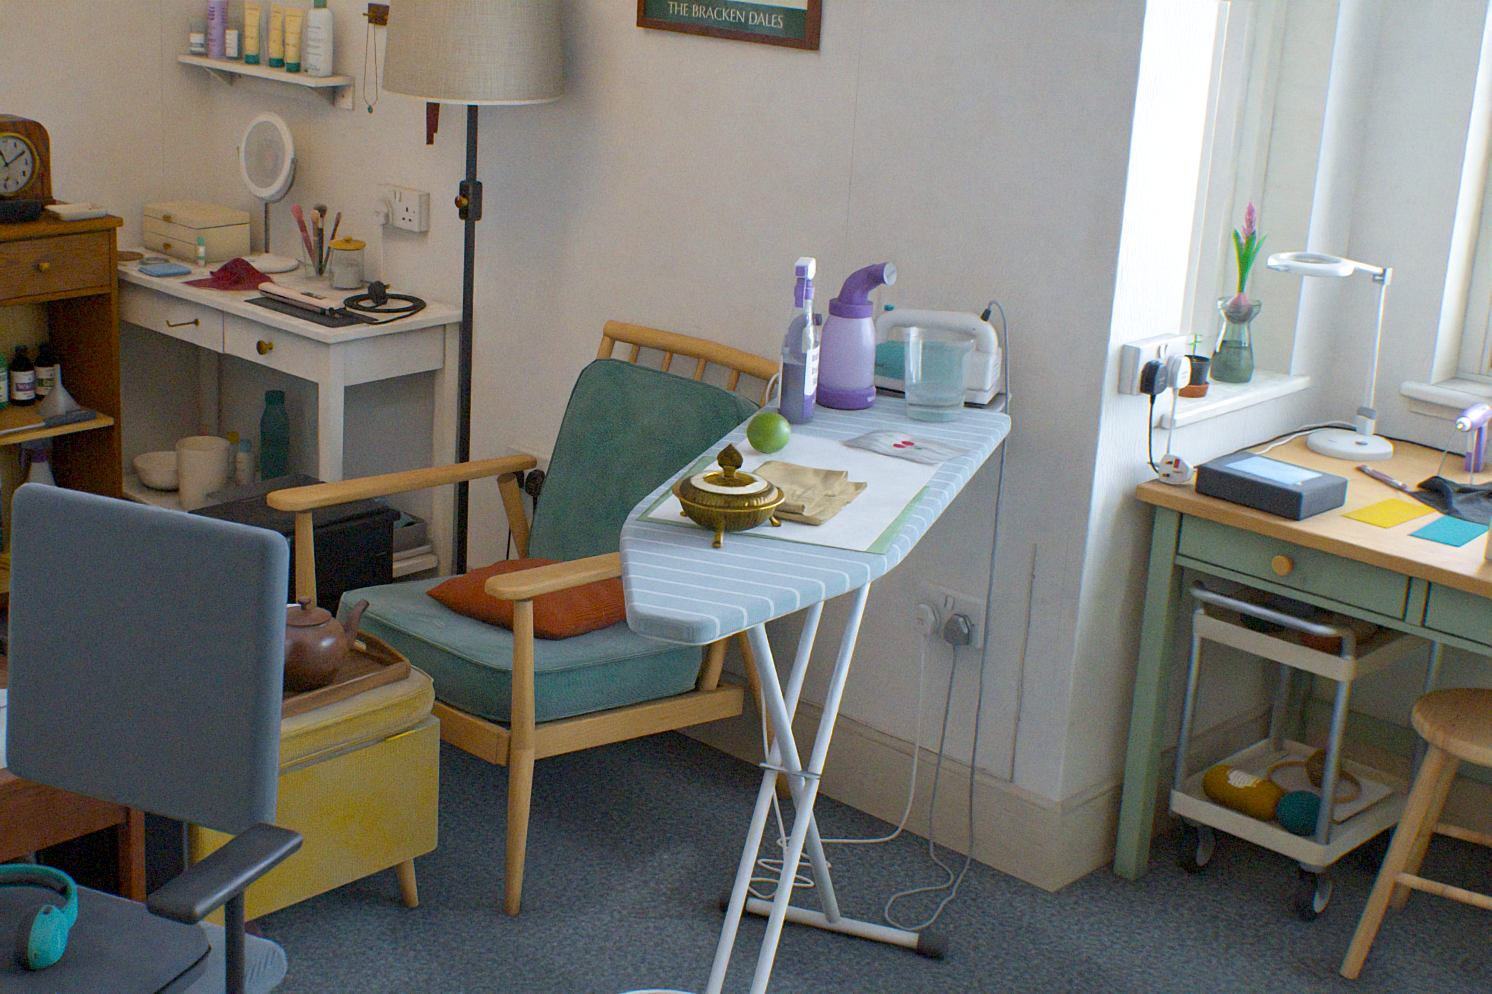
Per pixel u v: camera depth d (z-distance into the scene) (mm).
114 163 5216
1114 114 3589
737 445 3350
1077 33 3612
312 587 4074
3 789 3055
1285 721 4334
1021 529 3866
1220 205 4099
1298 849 3798
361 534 4332
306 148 5126
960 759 4055
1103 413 3713
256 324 4744
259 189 5071
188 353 5493
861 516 3036
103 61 5131
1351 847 3843
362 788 3596
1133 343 3709
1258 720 4363
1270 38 4011
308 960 3602
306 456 5338
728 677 4424
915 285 3938
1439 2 3988
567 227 4549
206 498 5049
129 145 5233
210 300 4810
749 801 4246
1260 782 3898
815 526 2986
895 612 4104
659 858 4002
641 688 3964
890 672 4138
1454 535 3589
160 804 2802
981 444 3415
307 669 3550
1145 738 3915
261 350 4698
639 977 3593
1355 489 3824
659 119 4311
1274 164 4099
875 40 3906
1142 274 3697
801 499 3067
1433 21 4002
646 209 4379
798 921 3766
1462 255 4092
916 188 3899
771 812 4204
